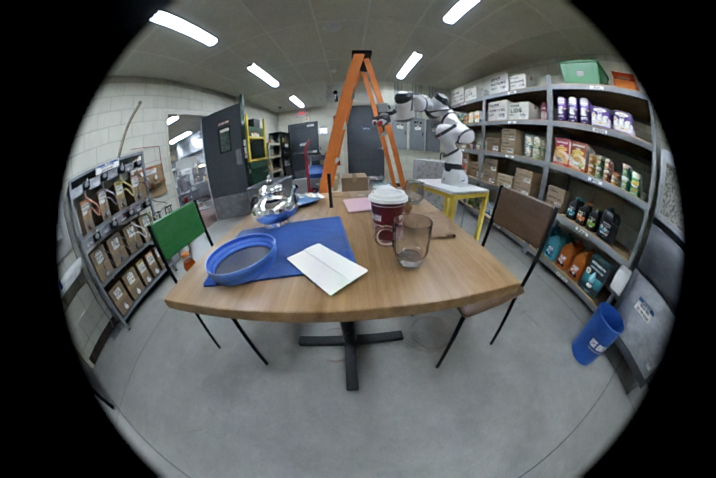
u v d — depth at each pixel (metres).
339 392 0.698
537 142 1.308
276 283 0.318
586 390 0.318
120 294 0.548
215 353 0.761
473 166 2.715
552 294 1.108
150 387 0.322
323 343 0.920
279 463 0.331
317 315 0.267
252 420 0.487
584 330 0.564
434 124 3.831
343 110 1.080
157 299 0.994
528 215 0.628
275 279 0.328
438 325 1.045
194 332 0.844
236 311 0.253
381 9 0.885
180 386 0.470
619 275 0.436
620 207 0.617
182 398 0.413
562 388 0.439
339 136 1.162
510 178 1.861
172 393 0.400
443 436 0.470
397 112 0.880
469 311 0.594
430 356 0.862
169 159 1.431
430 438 0.473
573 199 1.286
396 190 0.437
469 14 0.694
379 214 0.411
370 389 0.717
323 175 1.273
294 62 1.992
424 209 0.683
